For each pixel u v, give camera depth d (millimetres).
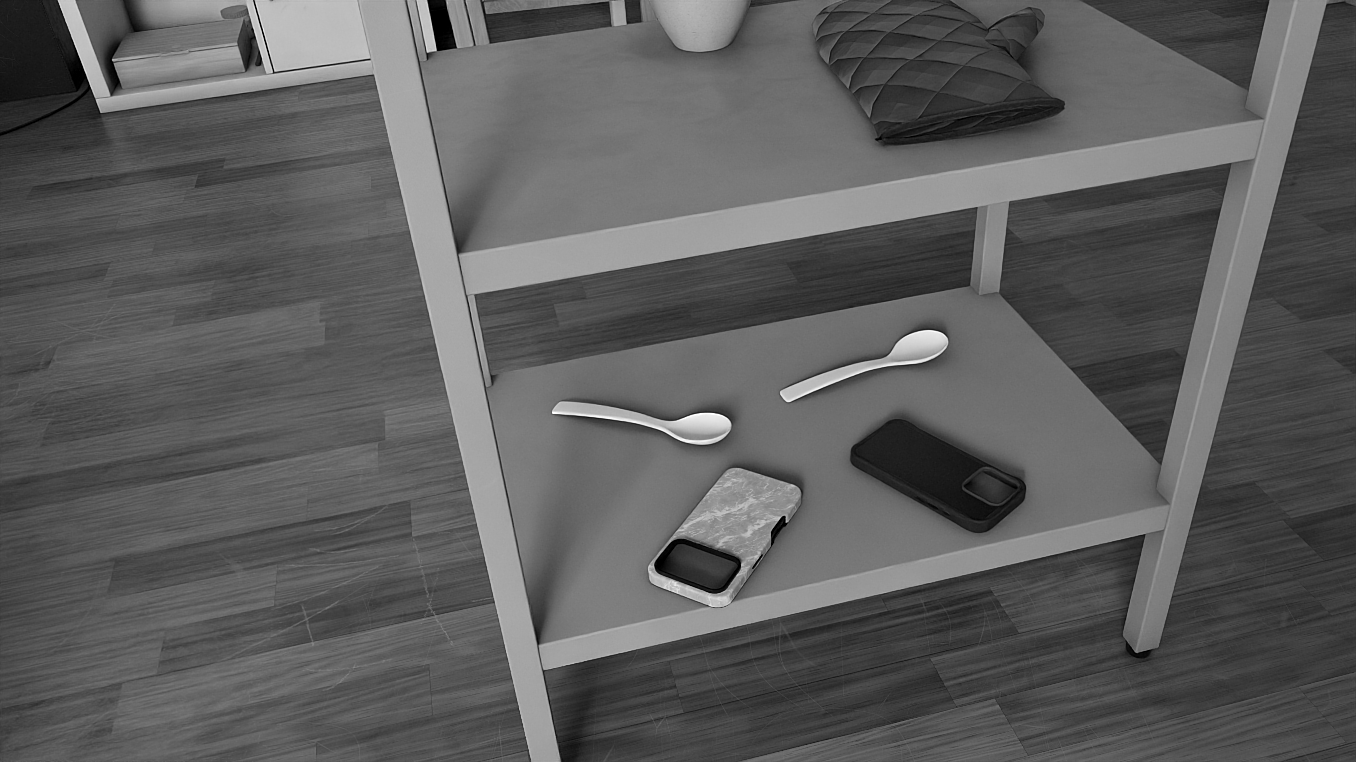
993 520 955
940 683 1077
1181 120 776
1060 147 753
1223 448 1330
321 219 1996
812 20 1003
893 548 949
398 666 1139
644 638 909
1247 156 783
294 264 1863
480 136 835
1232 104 793
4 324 1763
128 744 1082
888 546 951
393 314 1710
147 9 2769
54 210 2102
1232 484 1278
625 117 847
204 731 1088
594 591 931
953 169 737
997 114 780
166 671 1154
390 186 2091
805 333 1227
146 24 2787
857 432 1080
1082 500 981
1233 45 2395
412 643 1163
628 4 2916
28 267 1918
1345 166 1903
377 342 1647
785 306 1654
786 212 722
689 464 1057
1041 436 1057
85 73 2726
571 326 1648
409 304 1731
